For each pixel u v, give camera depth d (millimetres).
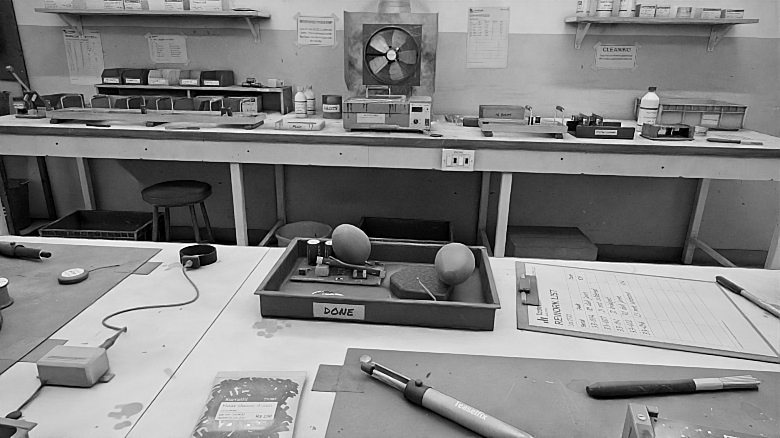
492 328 670
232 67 2754
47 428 491
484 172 2771
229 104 2577
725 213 2820
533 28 2583
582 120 2187
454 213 2932
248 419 485
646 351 634
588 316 706
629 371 591
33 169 3031
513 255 2470
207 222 2574
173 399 534
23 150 2207
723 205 2806
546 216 2899
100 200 3065
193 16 2682
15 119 2333
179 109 2452
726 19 2318
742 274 858
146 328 664
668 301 752
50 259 861
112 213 2819
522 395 547
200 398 536
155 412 515
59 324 666
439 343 643
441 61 2667
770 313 732
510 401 537
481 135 2144
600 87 2652
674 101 2621
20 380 559
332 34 2661
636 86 2638
